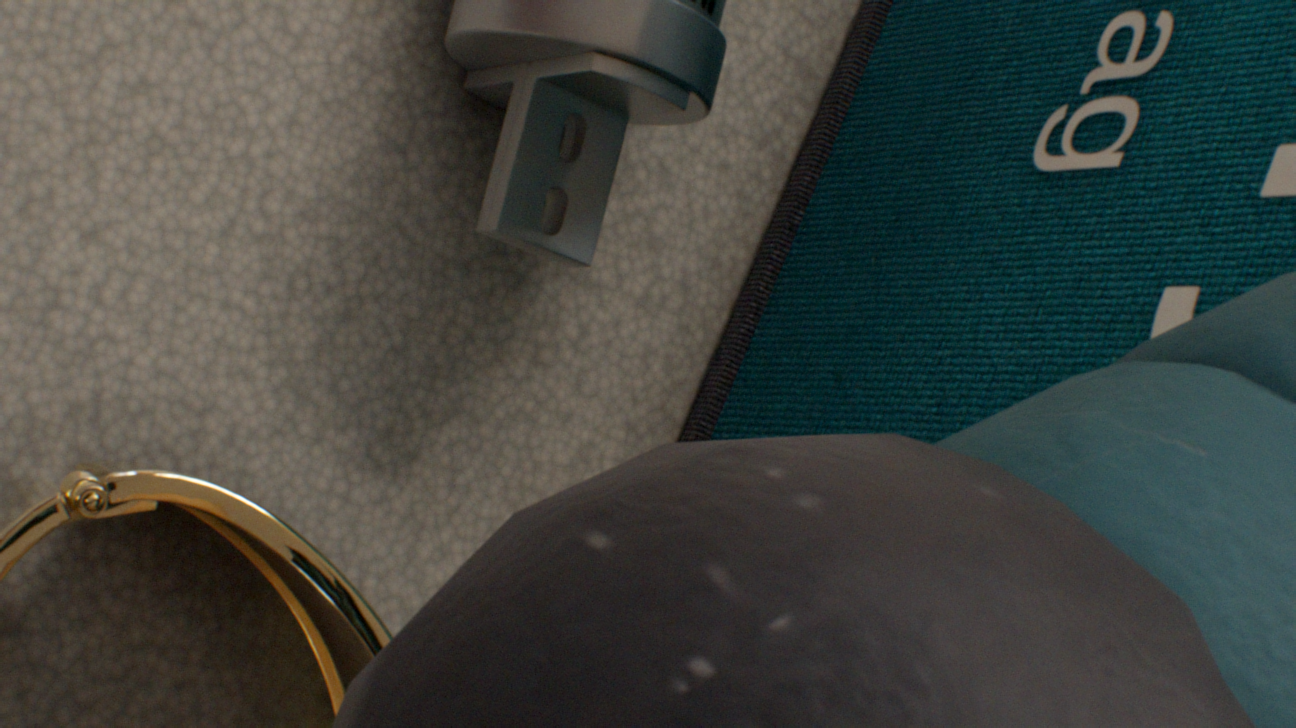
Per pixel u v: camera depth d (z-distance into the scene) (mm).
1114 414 52
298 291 298
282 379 297
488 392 312
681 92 293
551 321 316
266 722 296
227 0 293
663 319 325
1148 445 51
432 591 308
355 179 302
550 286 316
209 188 292
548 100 296
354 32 302
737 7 331
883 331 307
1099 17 304
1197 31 290
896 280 309
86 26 285
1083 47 304
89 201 285
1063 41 307
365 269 303
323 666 298
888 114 327
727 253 330
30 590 281
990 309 294
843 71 336
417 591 307
